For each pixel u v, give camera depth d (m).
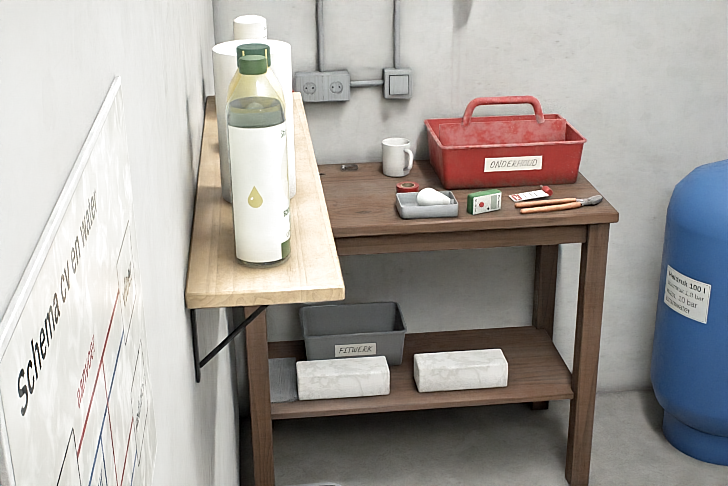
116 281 0.674
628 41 3.103
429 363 2.980
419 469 3.152
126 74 0.824
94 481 0.551
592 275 2.802
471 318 3.393
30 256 0.446
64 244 0.502
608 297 3.419
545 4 3.034
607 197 3.285
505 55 3.078
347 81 3.007
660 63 3.139
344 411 2.909
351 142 3.126
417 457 3.211
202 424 1.527
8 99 0.421
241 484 3.093
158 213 1.027
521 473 3.126
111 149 0.683
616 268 3.382
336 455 3.226
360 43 3.018
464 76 3.088
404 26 3.014
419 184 2.948
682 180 3.061
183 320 1.272
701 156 3.267
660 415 3.416
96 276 0.593
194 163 1.673
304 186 1.666
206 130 1.970
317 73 3.007
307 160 1.791
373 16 2.993
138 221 0.852
